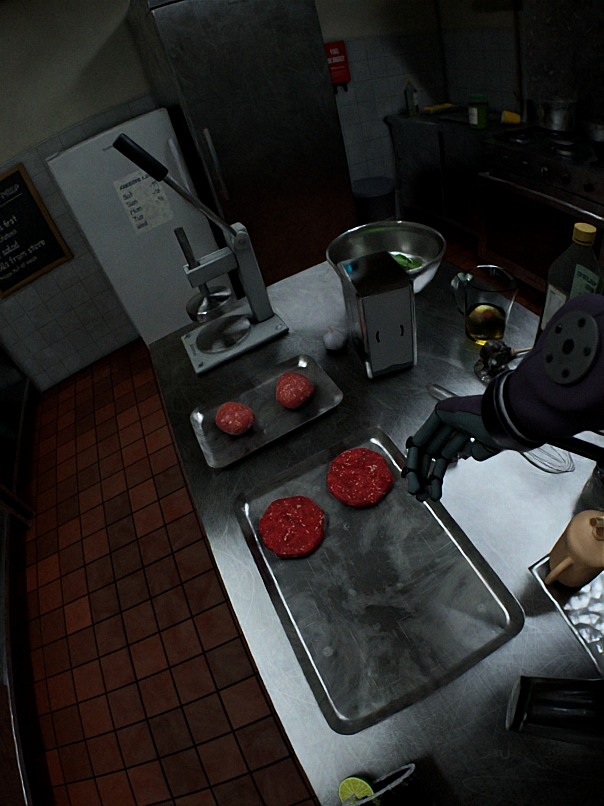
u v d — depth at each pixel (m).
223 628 1.348
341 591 0.497
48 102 1.614
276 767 0.992
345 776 0.346
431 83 2.405
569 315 0.209
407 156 2.579
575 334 0.202
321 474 0.626
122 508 1.819
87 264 2.329
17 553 1.766
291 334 0.886
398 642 0.437
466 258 2.566
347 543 0.540
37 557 1.726
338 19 1.898
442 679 0.388
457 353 0.733
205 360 0.874
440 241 0.833
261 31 1.270
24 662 1.357
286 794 0.927
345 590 0.497
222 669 1.245
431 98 2.491
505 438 0.277
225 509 0.626
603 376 0.182
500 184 1.812
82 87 1.648
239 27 1.228
